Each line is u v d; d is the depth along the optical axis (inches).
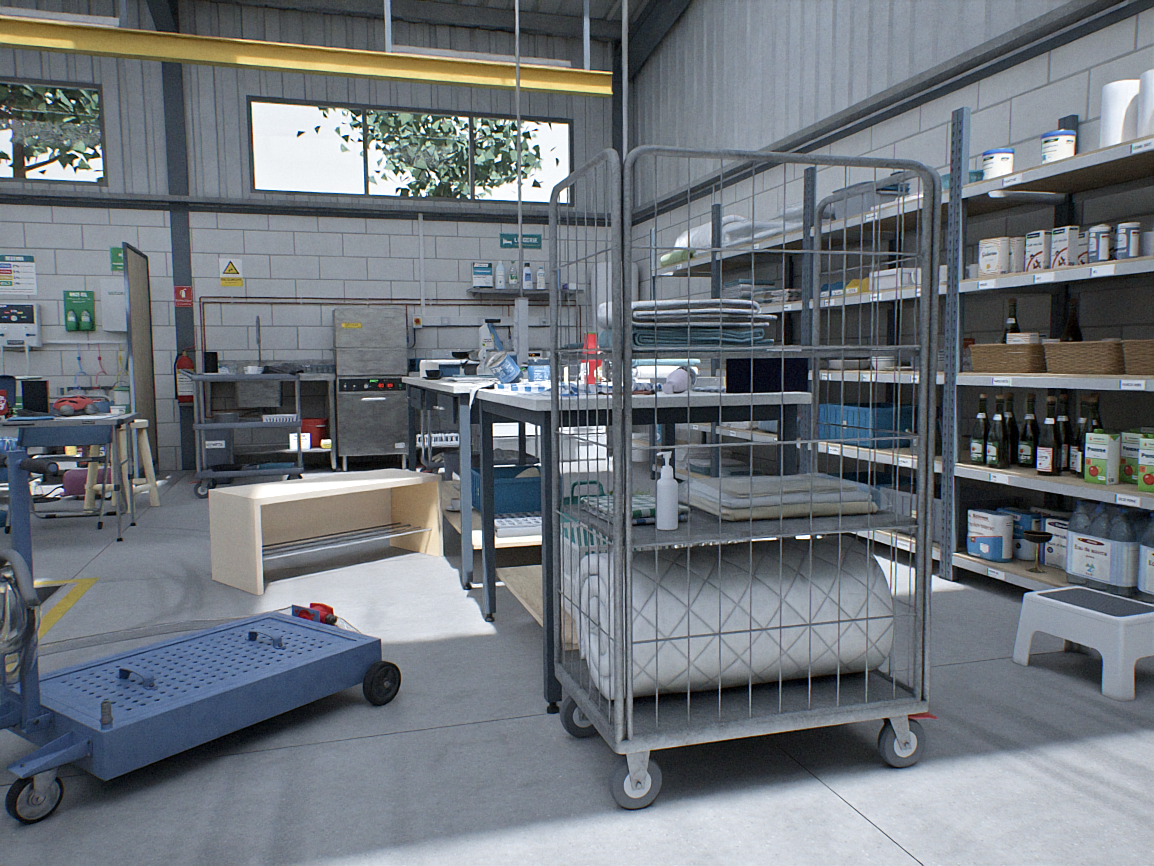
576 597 92.48
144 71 322.48
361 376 322.81
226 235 331.41
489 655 120.58
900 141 205.20
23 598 79.38
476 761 88.94
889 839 74.15
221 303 332.73
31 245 314.13
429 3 333.09
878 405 203.54
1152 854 72.05
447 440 343.02
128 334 278.33
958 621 134.25
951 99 188.88
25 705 83.79
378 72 255.59
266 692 92.79
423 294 351.99
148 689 90.17
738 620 82.41
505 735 94.96
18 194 308.33
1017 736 93.93
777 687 88.17
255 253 334.70
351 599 149.72
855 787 82.99
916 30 203.16
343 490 164.25
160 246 325.49
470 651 122.32
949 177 160.34
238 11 329.63
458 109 353.84
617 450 74.14
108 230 320.45
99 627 135.90
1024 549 151.01
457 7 336.04
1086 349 130.81
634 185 377.19
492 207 360.35
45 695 88.81
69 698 88.39
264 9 331.41
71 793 83.79
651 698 85.58
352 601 148.46
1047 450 138.45
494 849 73.06
